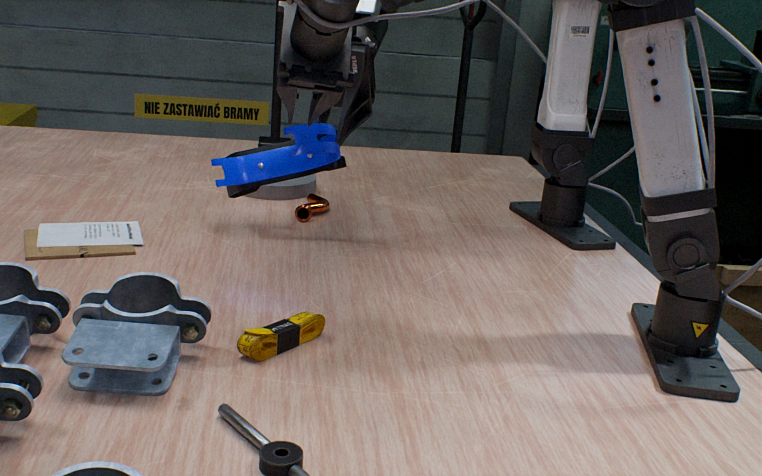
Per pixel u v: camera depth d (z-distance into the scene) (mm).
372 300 936
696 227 802
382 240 1135
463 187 1436
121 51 3146
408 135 3367
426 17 3277
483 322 904
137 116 3227
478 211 1305
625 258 1149
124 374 718
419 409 719
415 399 735
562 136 1178
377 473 626
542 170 1619
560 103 1173
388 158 1593
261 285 950
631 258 1151
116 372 719
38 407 672
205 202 1231
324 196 1313
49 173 1306
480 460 653
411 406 723
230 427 668
